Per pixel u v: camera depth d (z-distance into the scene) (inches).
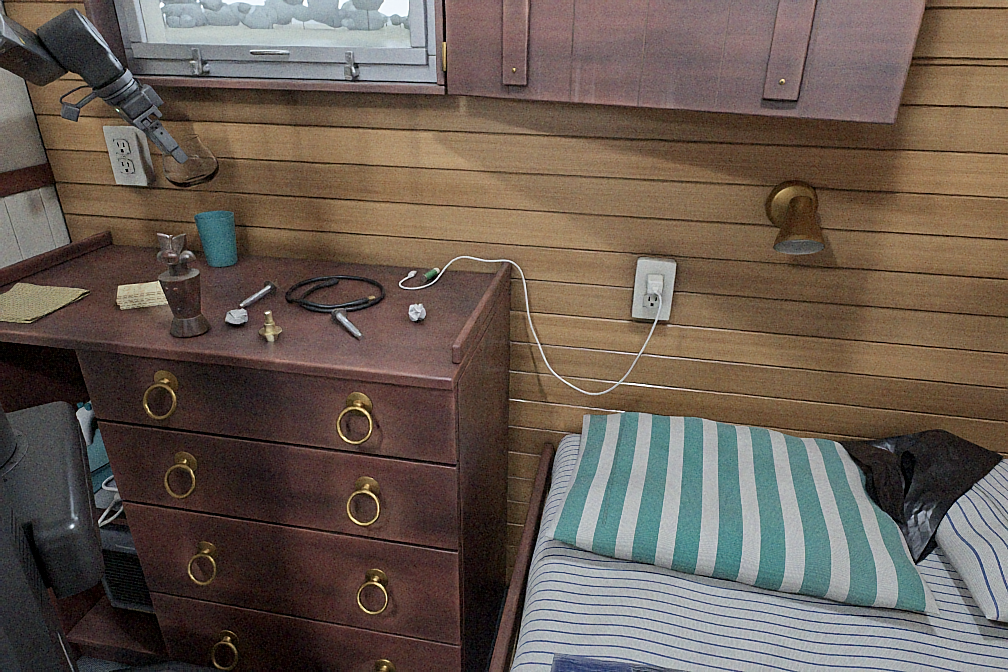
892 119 30.66
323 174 50.28
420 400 36.82
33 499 26.19
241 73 47.78
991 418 48.29
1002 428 48.45
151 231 55.46
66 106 42.38
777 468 41.74
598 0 35.63
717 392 51.74
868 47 30.13
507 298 50.08
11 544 21.67
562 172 46.70
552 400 54.90
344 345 38.80
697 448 43.78
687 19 33.67
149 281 48.22
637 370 52.19
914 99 40.63
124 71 44.47
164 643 54.59
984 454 44.05
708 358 50.59
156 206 54.33
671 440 44.54
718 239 46.59
